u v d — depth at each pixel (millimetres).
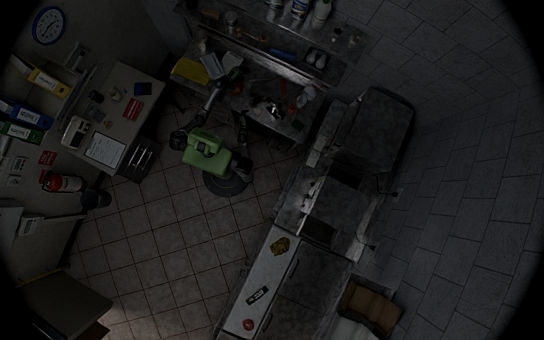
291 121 2005
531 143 888
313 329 1814
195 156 1494
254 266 1873
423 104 1607
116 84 2025
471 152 1245
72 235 2545
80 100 1881
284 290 1828
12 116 1073
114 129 1988
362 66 1557
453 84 1297
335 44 1259
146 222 2697
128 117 1998
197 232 2729
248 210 2795
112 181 2709
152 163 2624
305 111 2023
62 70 1412
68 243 2524
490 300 781
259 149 2873
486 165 1106
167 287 2644
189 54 1996
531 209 781
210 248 2723
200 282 2678
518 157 936
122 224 2673
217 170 1496
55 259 2401
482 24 883
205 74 1985
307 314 1823
